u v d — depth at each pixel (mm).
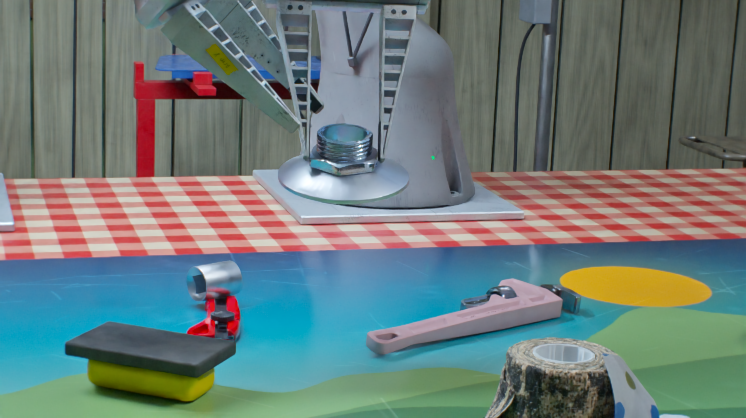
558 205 1980
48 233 1716
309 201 1888
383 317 1444
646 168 3505
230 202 1914
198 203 1901
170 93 2672
